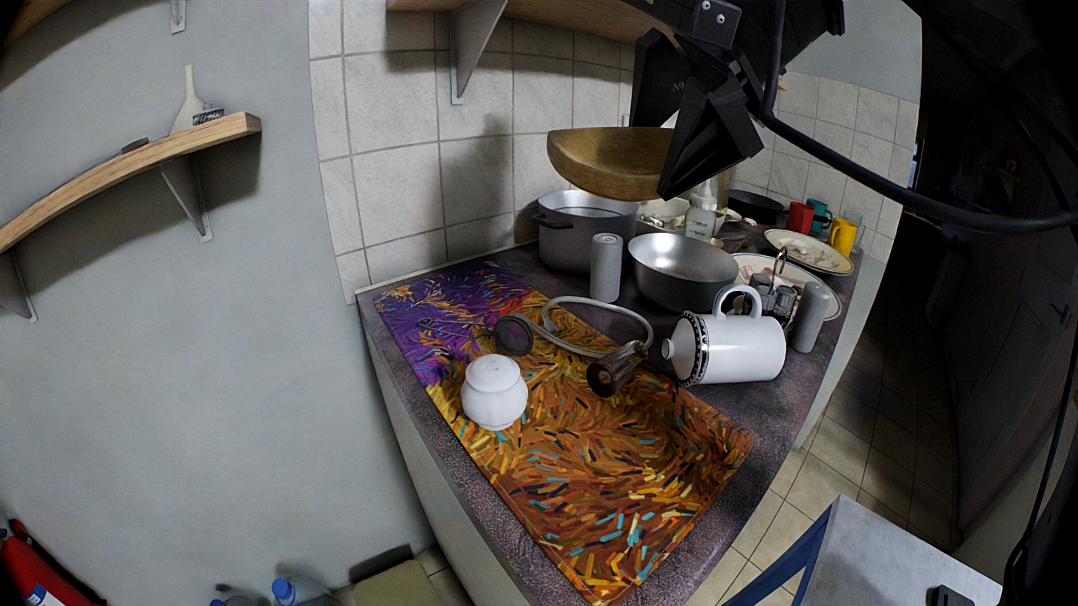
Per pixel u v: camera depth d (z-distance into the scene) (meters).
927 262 2.455
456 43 0.488
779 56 0.131
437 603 0.689
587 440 0.316
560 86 0.647
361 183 0.507
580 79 0.666
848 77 0.712
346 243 0.529
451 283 0.587
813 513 0.950
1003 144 0.763
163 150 0.202
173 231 0.341
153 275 0.335
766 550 0.883
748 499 0.247
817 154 0.114
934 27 0.067
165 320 0.366
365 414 0.671
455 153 0.583
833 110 0.806
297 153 0.427
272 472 0.572
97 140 0.207
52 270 0.194
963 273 1.515
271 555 0.626
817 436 1.266
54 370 0.214
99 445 0.296
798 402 0.337
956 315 1.534
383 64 0.447
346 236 0.525
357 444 0.684
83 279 0.244
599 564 0.214
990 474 0.484
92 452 0.283
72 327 0.239
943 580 0.104
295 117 0.404
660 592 0.192
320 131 0.436
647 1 0.177
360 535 0.788
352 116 0.455
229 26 0.283
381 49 0.435
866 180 0.096
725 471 0.272
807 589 0.179
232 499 0.523
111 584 0.290
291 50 0.357
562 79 0.642
